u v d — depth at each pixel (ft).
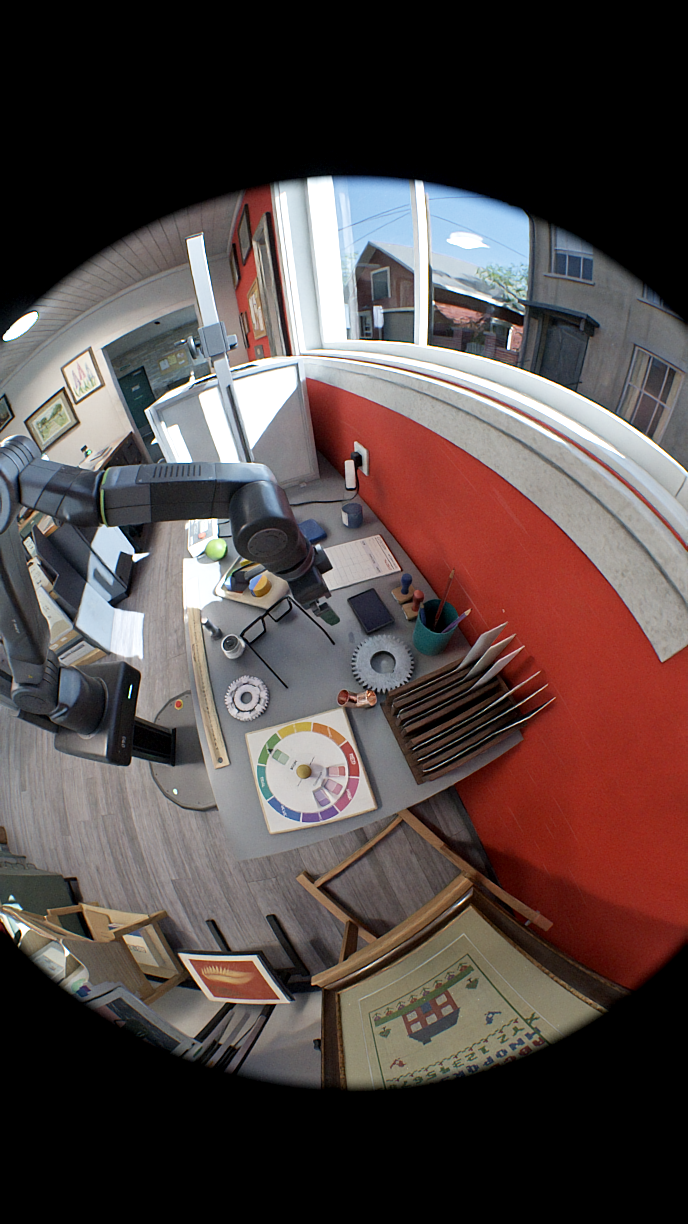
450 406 1.002
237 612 2.114
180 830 3.305
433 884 2.844
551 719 1.242
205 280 0.600
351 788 1.424
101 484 0.622
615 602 0.704
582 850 0.991
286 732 1.602
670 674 0.503
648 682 0.607
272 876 3.009
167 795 2.926
